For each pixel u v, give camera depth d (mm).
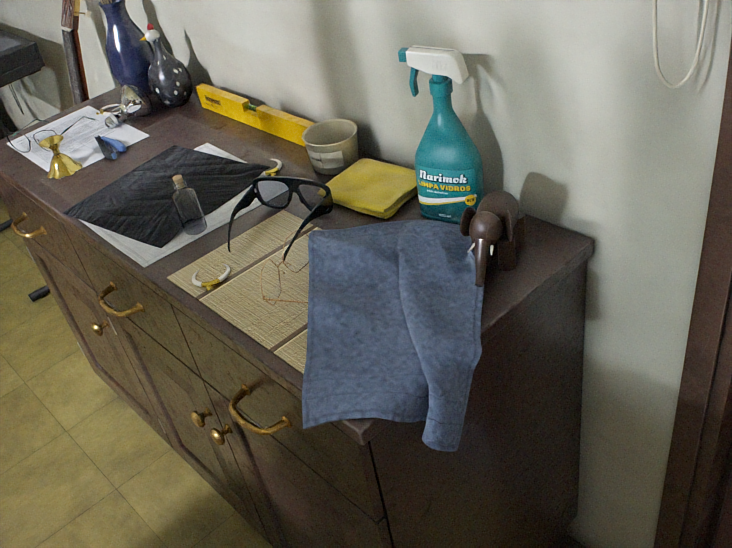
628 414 1247
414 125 1252
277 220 1239
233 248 1191
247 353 1002
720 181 878
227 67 1609
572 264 1064
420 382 904
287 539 1455
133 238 1257
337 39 1281
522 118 1068
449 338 938
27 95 2852
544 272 1039
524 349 1089
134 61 1685
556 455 1329
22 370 2299
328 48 1313
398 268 1069
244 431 1271
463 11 1043
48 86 2597
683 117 882
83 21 2058
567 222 1113
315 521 1216
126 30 1660
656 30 779
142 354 1504
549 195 1110
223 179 1376
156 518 1795
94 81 2239
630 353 1165
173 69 1617
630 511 1393
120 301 1390
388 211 1200
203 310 1080
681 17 816
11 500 1898
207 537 1733
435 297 1013
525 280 1031
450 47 1097
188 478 1877
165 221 1286
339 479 1007
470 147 1083
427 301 1001
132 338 1524
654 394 1175
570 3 911
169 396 1531
